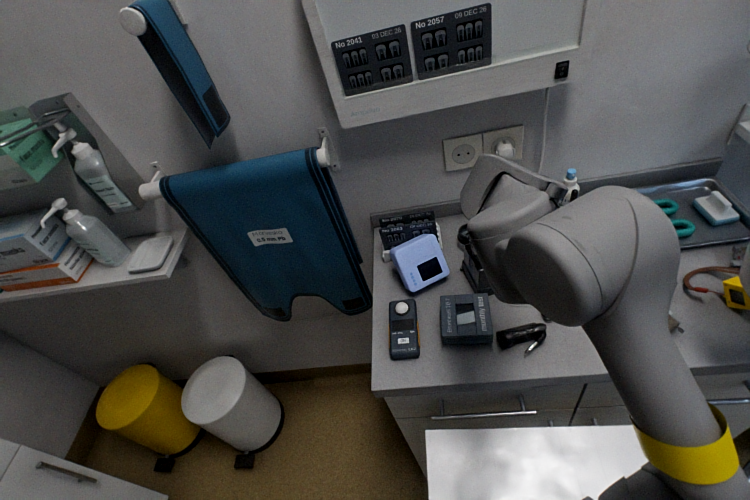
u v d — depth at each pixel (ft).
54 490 3.523
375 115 2.436
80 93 2.569
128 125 2.737
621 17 2.172
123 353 5.316
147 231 3.529
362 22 2.080
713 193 2.619
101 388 6.184
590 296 0.664
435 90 2.309
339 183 3.077
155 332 4.875
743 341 2.104
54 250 3.209
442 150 2.833
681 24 2.191
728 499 0.706
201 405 4.463
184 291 4.209
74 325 4.792
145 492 4.491
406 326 2.557
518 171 1.362
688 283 2.337
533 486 2.273
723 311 2.233
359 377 5.611
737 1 2.103
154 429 4.911
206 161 2.949
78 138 2.808
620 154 2.824
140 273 3.187
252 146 2.843
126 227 3.497
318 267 3.298
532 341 2.373
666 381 0.709
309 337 4.881
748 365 2.042
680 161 2.856
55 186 3.161
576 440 2.377
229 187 2.704
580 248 0.670
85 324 4.768
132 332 4.888
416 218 2.921
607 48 2.293
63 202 2.931
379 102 2.372
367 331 4.742
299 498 4.767
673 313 2.290
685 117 2.602
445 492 2.354
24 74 2.482
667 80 2.424
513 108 2.582
